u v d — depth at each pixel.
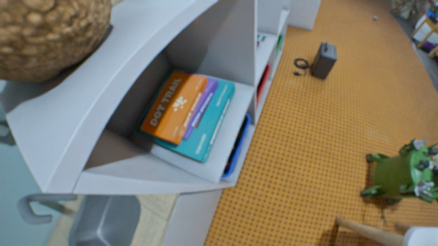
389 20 1.957
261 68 0.573
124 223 0.248
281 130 0.876
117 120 0.357
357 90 1.050
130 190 0.094
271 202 0.689
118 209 0.262
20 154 0.111
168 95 0.360
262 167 0.773
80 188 0.051
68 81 0.065
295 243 0.588
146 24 0.093
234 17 0.298
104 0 0.063
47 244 0.134
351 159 0.799
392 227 0.587
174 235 0.258
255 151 0.813
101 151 0.111
